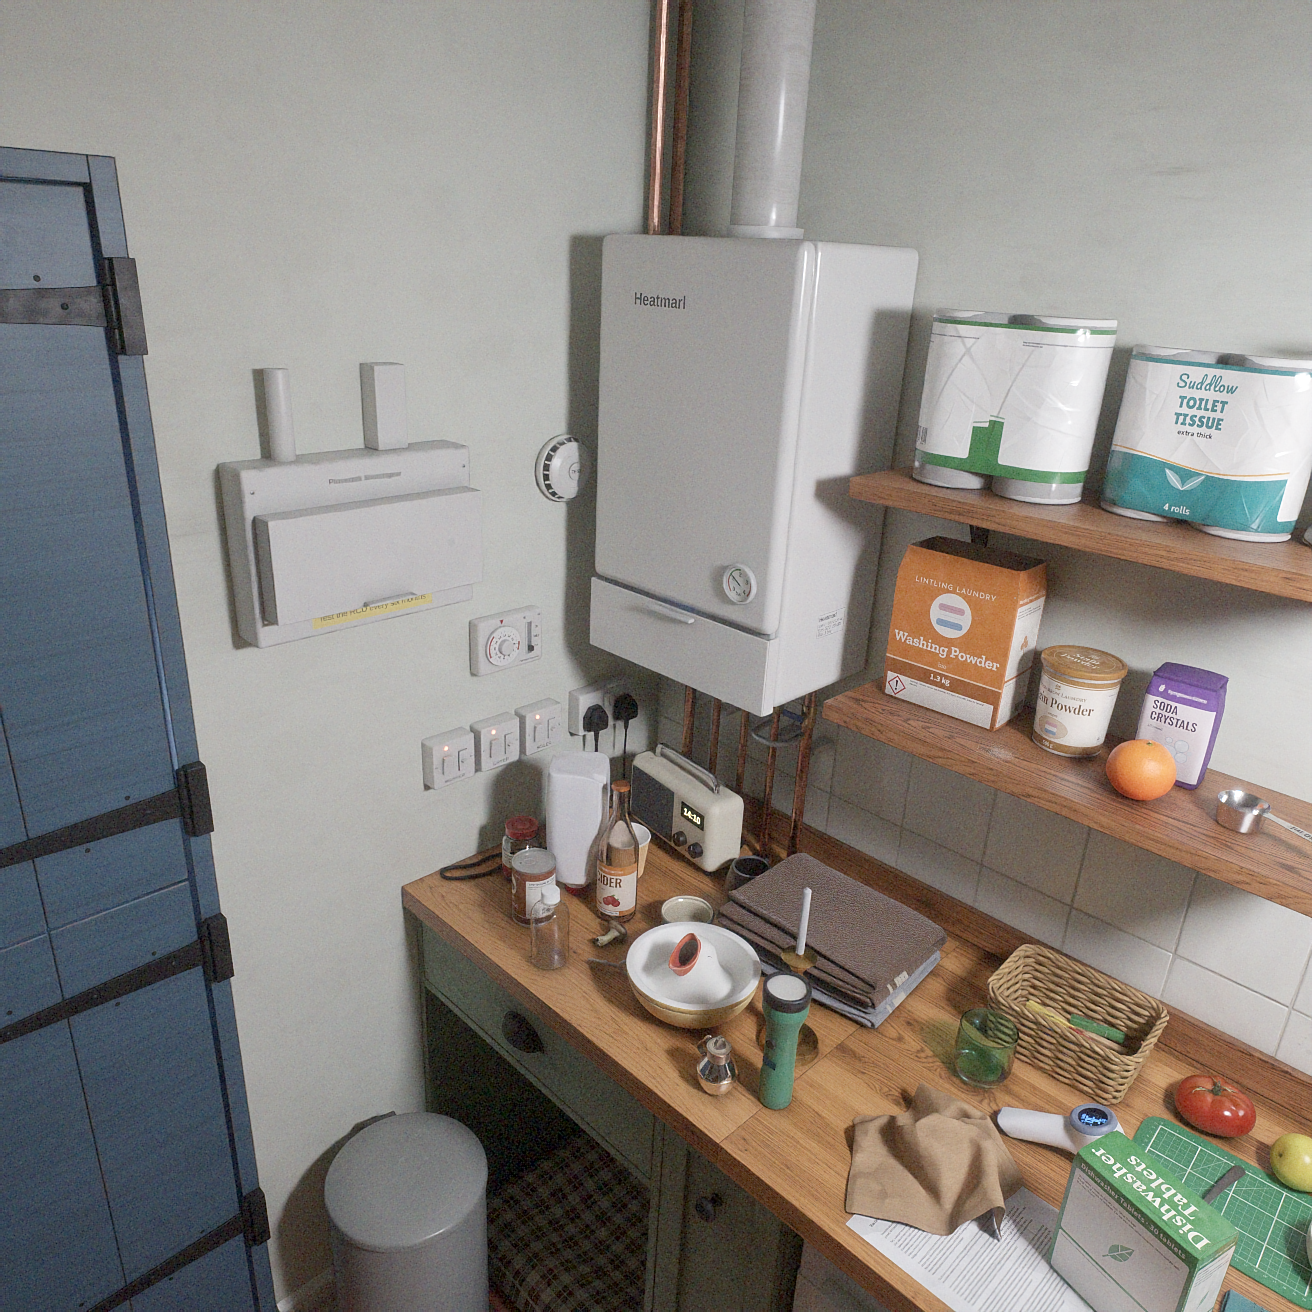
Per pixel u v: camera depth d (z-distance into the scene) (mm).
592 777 1685
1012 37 1335
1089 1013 1516
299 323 1373
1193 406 1155
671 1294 1524
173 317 1259
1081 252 1337
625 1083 1431
